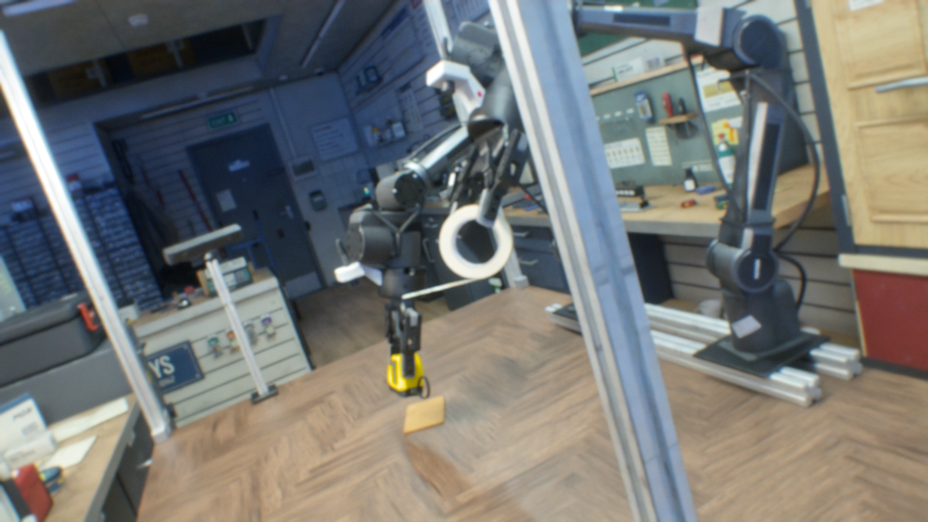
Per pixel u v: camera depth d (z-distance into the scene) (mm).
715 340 954
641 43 2536
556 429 863
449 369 1211
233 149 6873
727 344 862
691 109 2143
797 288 2236
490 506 736
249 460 1079
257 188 7002
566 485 730
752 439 703
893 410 671
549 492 727
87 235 5633
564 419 883
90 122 5584
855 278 1572
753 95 764
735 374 831
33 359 1661
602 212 229
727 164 1987
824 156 1526
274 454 1072
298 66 6292
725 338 891
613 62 2724
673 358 939
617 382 239
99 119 5601
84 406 1704
